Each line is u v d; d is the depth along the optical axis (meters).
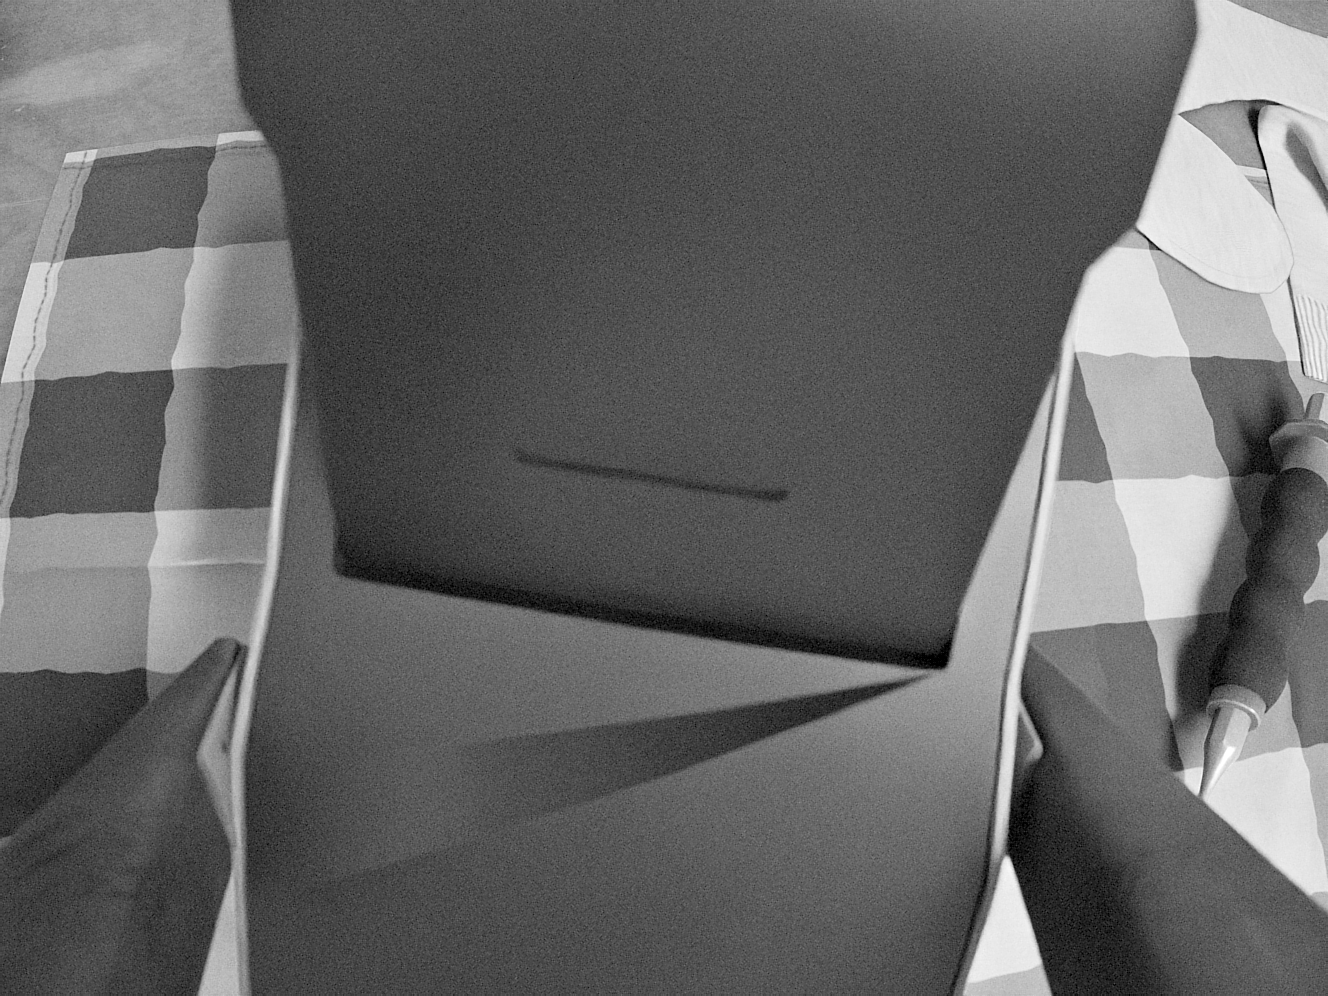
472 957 0.119
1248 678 0.237
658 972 0.117
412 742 0.115
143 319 0.268
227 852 0.117
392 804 0.116
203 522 0.245
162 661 0.229
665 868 0.115
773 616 0.110
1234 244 0.324
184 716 0.114
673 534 0.104
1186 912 0.090
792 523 0.100
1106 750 0.112
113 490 0.246
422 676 0.113
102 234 0.279
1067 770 0.111
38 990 0.079
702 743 0.112
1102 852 0.100
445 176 0.080
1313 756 0.251
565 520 0.104
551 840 0.115
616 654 0.111
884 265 0.080
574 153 0.077
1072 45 0.065
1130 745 0.112
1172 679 0.257
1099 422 0.289
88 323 0.265
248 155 0.296
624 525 0.104
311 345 0.093
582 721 0.113
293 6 0.070
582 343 0.089
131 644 0.230
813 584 0.106
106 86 0.307
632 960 0.117
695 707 0.112
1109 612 0.263
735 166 0.076
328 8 0.070
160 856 0.099
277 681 0.115
